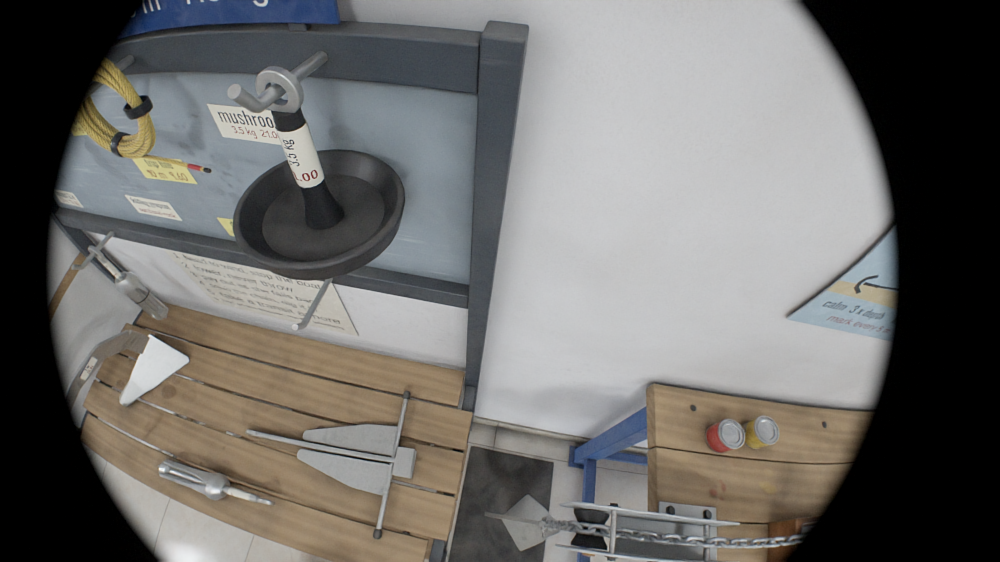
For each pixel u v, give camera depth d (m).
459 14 0.340
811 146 0.361
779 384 0.834
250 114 0.457
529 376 1.082
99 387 1.000
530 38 0.347
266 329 1.151
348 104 0.422
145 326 1.134
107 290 1.174
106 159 0.589
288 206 0.426
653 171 0.441
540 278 0.670
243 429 0.974
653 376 0.920
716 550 0.694
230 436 0.960
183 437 0.947
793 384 0.821
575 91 0.382
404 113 0.419
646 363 0.867
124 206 0.714
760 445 0.794
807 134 0.352
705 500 0.760
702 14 0.293
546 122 0.419
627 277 0.618
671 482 0.785
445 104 0.400
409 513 0.881
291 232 0.403
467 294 0.681
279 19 0.316
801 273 0.520
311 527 0.849
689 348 0.771
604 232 0.543
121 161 0.587
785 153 0.377
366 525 0.860
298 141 0.328
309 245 0.392
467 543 1.379
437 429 1.002
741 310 0.627
